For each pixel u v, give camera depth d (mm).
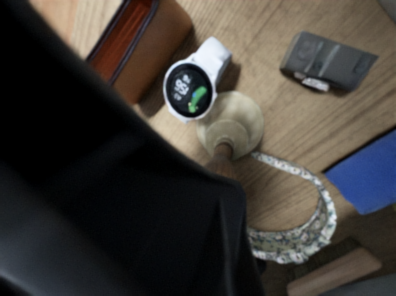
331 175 183
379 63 154
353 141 189
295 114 189
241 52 173
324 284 251
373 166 158
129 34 137
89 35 197
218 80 188
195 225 51
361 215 232
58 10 989
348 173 171
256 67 176
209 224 58
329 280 246
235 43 170
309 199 237
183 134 232
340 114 180
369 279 287
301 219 257
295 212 253
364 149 171
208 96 136
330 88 171
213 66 130
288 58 144
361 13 141
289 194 240
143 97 219
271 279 346
